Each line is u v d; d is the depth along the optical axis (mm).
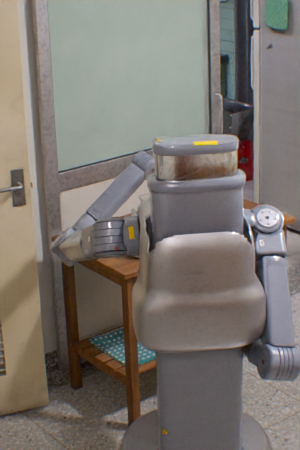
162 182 2929
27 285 3997
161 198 2941
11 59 3671
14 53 3668
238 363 3173
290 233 5992
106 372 4094
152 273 2986
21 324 4043
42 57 3988
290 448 3871
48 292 4387
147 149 4462
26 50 3989
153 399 4260
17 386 4128
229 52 7113
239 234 2976
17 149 3795
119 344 4224
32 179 4176
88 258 3322
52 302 4415
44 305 4393
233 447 3278
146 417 3608
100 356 4139
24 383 4137
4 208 3851
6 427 4081
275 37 5686
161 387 3182
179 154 2901
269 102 5865
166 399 3188
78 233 3478
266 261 3164
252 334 3064
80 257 3475
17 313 4019
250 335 3063
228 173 2949
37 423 4105
